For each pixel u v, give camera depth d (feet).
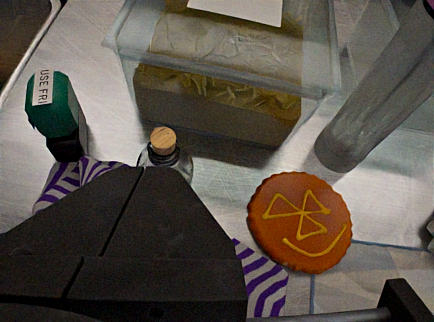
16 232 0.271
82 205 0.325
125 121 0.966
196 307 0.180
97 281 0.188
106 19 1.165
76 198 0.340
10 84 0.973
